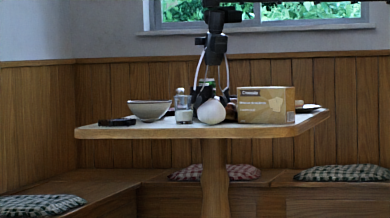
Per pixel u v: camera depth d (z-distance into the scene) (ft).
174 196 13.246
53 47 14.310
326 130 14.069
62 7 14.655
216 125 9.886
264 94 9.867
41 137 13.713
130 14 14.717
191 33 14.391
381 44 13.849
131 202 13.031
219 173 11.048
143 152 14.765
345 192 12.679
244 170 13.319
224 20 9.784
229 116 10.186
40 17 13.873
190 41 14.522
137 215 13.395
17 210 10.649
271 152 14.288
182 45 14.556
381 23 13.828
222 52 9.720
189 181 13.142
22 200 11.153
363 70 13.878
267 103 9.855
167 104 10.909
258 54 14.181
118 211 12.524
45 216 10.575
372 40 13.875
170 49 14.606
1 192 12.490
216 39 9.659
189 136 9.656
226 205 11.112
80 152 15.012
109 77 14.809
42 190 12.686
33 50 13.630
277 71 14.179
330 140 14.065
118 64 14.759
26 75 13.257
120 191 12.451
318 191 12.764
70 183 13.297
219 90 14.409
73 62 14.769
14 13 13.055
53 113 14.131
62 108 14.457
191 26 14.809
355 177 12.671
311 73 14.061
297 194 12.834
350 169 13.016
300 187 12.818
